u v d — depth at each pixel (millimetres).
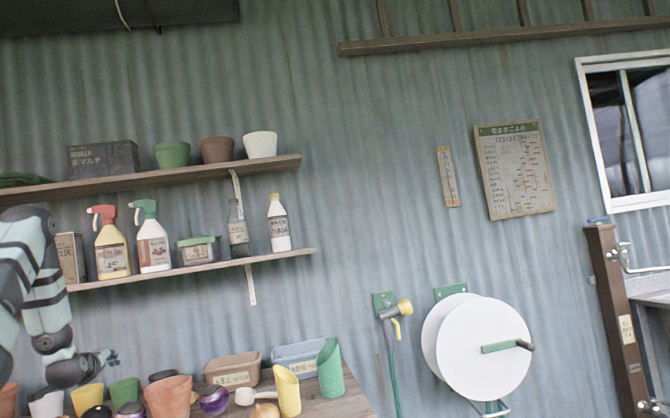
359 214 1581
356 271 1566
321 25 1631
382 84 1637
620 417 1646
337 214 1563
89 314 1423
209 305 1470
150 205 1353
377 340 1538
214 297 1474
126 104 1502
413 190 1615
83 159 1316
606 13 1814
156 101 1521
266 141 1388
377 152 1606
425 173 1629
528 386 1601
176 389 1062
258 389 1254
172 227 1486
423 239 1599
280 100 1589
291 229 1532
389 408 1522
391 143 1618
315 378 1273
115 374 1416
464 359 1353
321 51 1630
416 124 1645
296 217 1554
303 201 1548
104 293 1434
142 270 1322
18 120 1437
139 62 1523
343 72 1629
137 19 1409
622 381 1591
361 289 1559
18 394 1370
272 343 1483
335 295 1531
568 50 1785
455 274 1615
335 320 1528
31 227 703
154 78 1529
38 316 757
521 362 1380
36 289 748
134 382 1277
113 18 1383
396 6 1680
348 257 1555
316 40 1628
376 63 1643
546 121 1727
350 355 1531
